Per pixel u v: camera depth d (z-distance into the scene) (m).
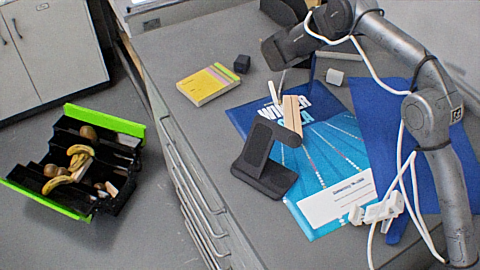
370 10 0.576
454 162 0.494
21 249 1.586
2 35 1.810
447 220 0.511
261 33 1.251
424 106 0.480
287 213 0.760
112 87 2.424
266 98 1.014
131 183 1.791
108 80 2.348
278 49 0.824
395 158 0.850
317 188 0.801
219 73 1.064
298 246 0.706
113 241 1.632
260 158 0.802
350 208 0.742
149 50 1.197
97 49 2.208
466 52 0.933
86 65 2.200
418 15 1.039
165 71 1.113
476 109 0.966
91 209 1.508
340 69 1.101
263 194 0.795
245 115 0.969
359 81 1.058
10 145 2.066
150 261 1.564
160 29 1.290
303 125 0.938
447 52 0.993
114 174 1.864
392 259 0.687
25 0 1.767
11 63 1.933
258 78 1.077
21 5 1.771
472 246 0.500
